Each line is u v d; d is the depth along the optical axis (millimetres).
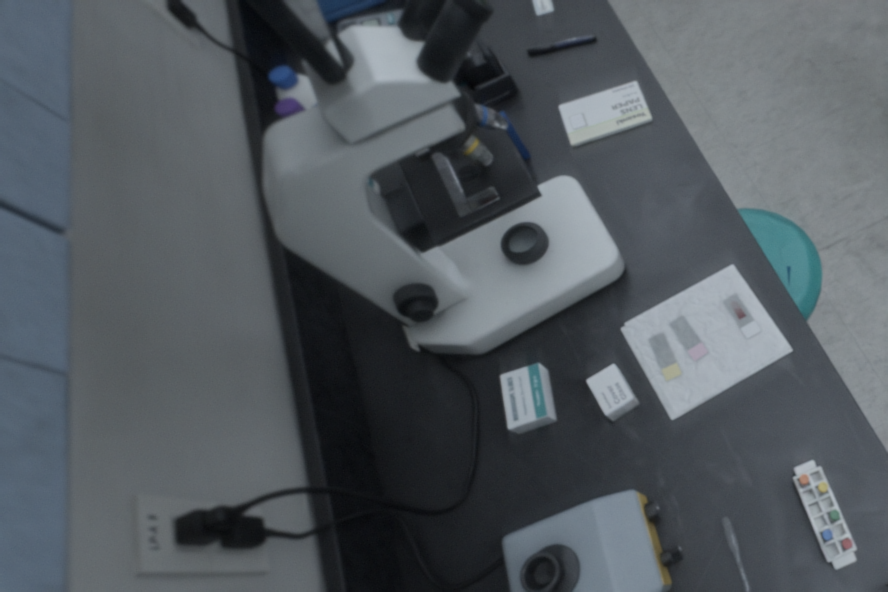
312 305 766
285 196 524
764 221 1197
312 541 605
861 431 727
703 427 738
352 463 688
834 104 2172
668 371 766
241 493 550
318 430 658
